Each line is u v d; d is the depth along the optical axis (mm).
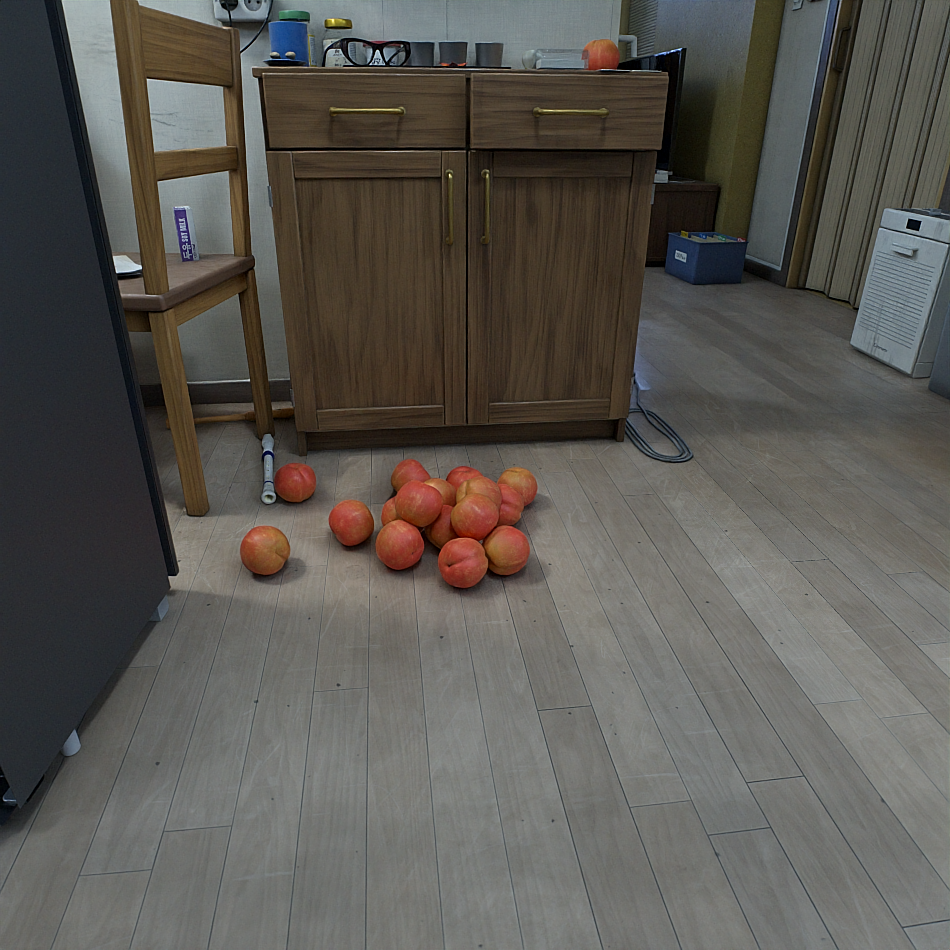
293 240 1409
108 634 925
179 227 1444
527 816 791
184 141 1656
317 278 1454
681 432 1780
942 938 666
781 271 3402
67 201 815
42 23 757
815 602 1148
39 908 689
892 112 2739
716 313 2902
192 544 1298
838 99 2975
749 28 3293
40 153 762
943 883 716
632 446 1701
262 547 1166
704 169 3846
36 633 773
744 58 3356
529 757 866
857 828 775
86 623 872
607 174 1424
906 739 889
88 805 797
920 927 676
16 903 693
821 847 755
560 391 1631
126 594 971
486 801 808
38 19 750
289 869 732
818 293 3272
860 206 2937
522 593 1169
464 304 1508
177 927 675
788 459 1640
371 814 792
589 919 686
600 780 835
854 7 2832
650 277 3571
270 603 1140
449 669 1005
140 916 684
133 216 1714
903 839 762
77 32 1533
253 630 1079
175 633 1071
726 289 3328
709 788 824
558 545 1302
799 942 665
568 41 1658
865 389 2080
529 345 1573
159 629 1079
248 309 1579
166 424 1770
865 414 1899
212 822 780
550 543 1308
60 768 843
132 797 808
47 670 793
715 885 717
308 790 820
